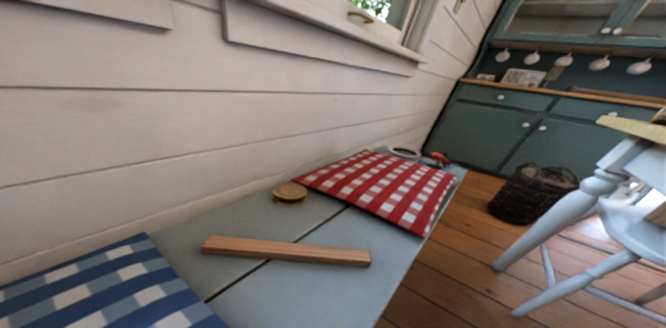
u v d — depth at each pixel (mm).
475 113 1752
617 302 584
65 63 247
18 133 249
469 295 773
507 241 1090
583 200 650
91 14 241
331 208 479
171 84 333
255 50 402
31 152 264
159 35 294
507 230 1180
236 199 573
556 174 1109
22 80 232
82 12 233
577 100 1422
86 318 200
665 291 778
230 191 542
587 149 1485
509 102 1611
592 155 1483
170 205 439
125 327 199
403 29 849
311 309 274
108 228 376
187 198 460
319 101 615
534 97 1527
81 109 276
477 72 1959
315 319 264
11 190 267
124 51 277
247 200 464
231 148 477
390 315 669
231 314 256
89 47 254
